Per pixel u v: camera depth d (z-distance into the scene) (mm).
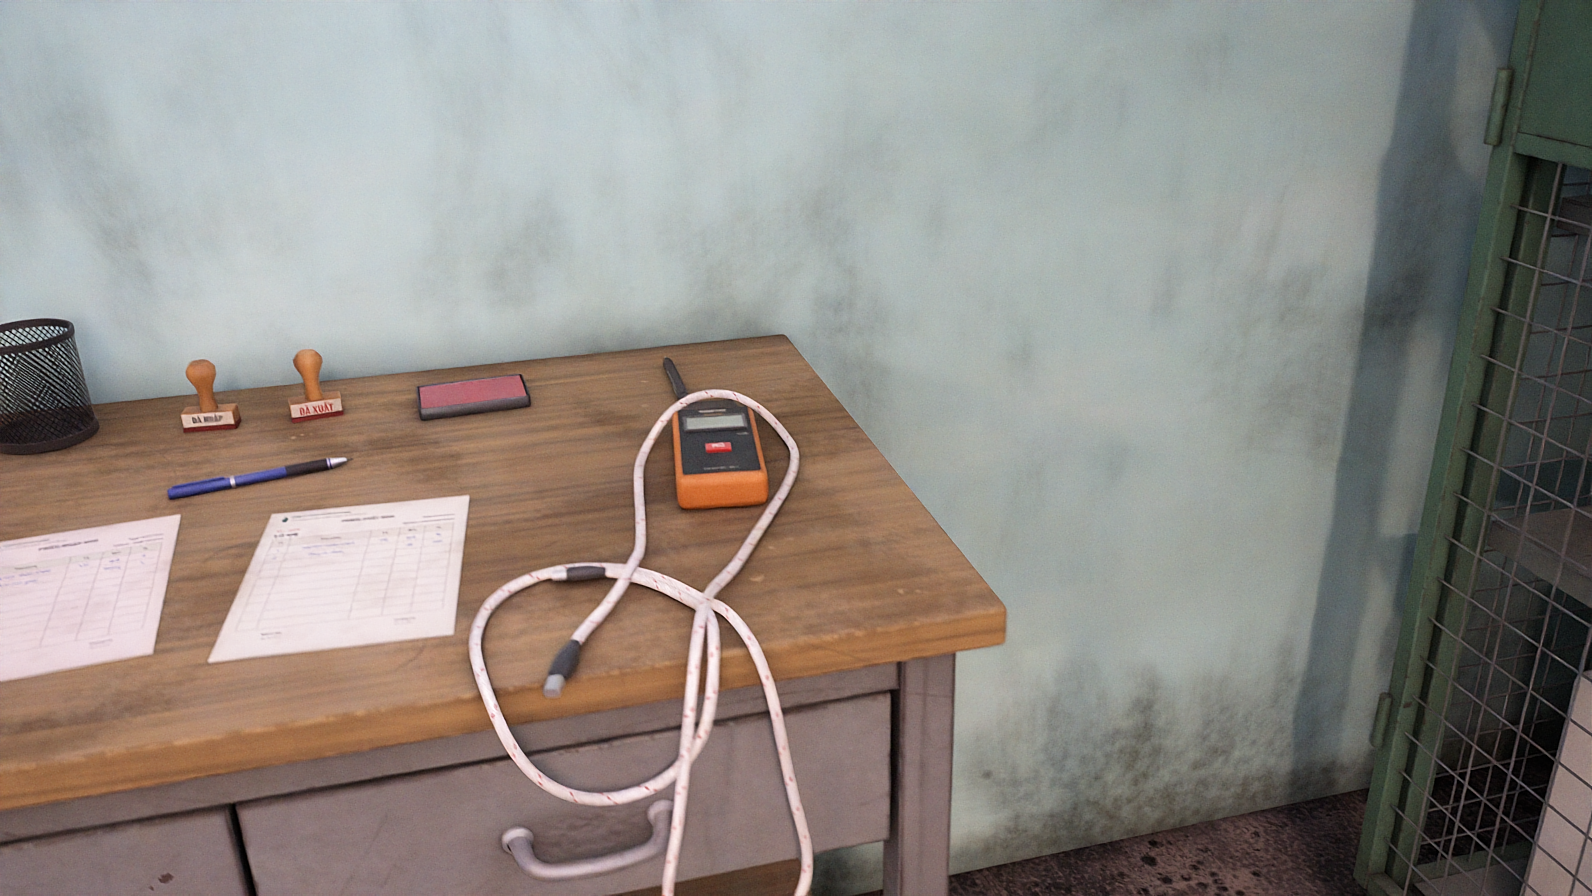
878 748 883
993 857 1741
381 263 1235
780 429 1096
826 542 921
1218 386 1544
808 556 902
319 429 1139
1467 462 1344
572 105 1226
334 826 795
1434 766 1492
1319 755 1832
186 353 1220
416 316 1263
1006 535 1546
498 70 1197
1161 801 1784
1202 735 1757
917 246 1374
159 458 1085
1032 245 1409
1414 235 1535
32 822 744
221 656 794
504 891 847
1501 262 1251
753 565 891
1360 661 1782
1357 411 1614
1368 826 1534
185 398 1218
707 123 1266
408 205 1221
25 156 1122
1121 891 1698
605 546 922
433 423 1147
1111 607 1630
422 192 1220
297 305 1230
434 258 1246
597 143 1245
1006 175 1369
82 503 1006
